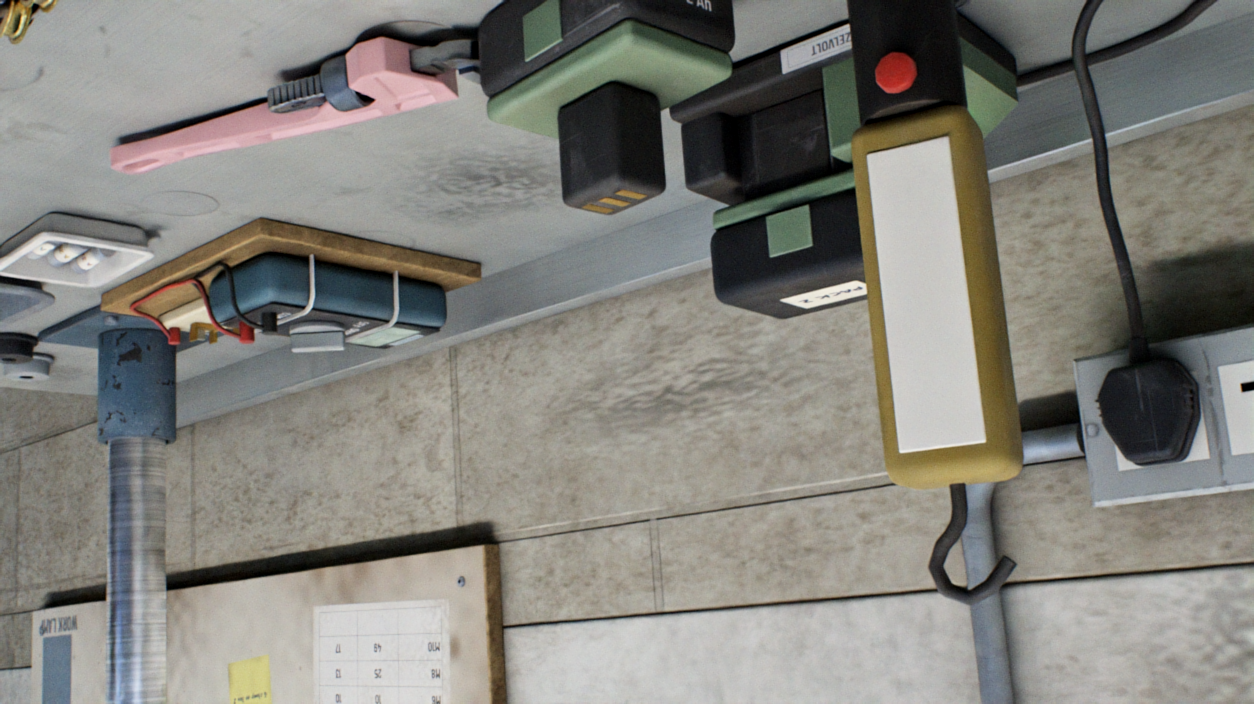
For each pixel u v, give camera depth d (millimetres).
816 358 923
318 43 686
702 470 982
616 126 612
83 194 878
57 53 678
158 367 1191
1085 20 671
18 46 667
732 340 975
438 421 1194
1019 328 822
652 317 1031
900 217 497
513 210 969
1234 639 719
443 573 1140
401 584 1177
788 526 925
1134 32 740
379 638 1190
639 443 1027
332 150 831
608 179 611
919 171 496
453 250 1055
